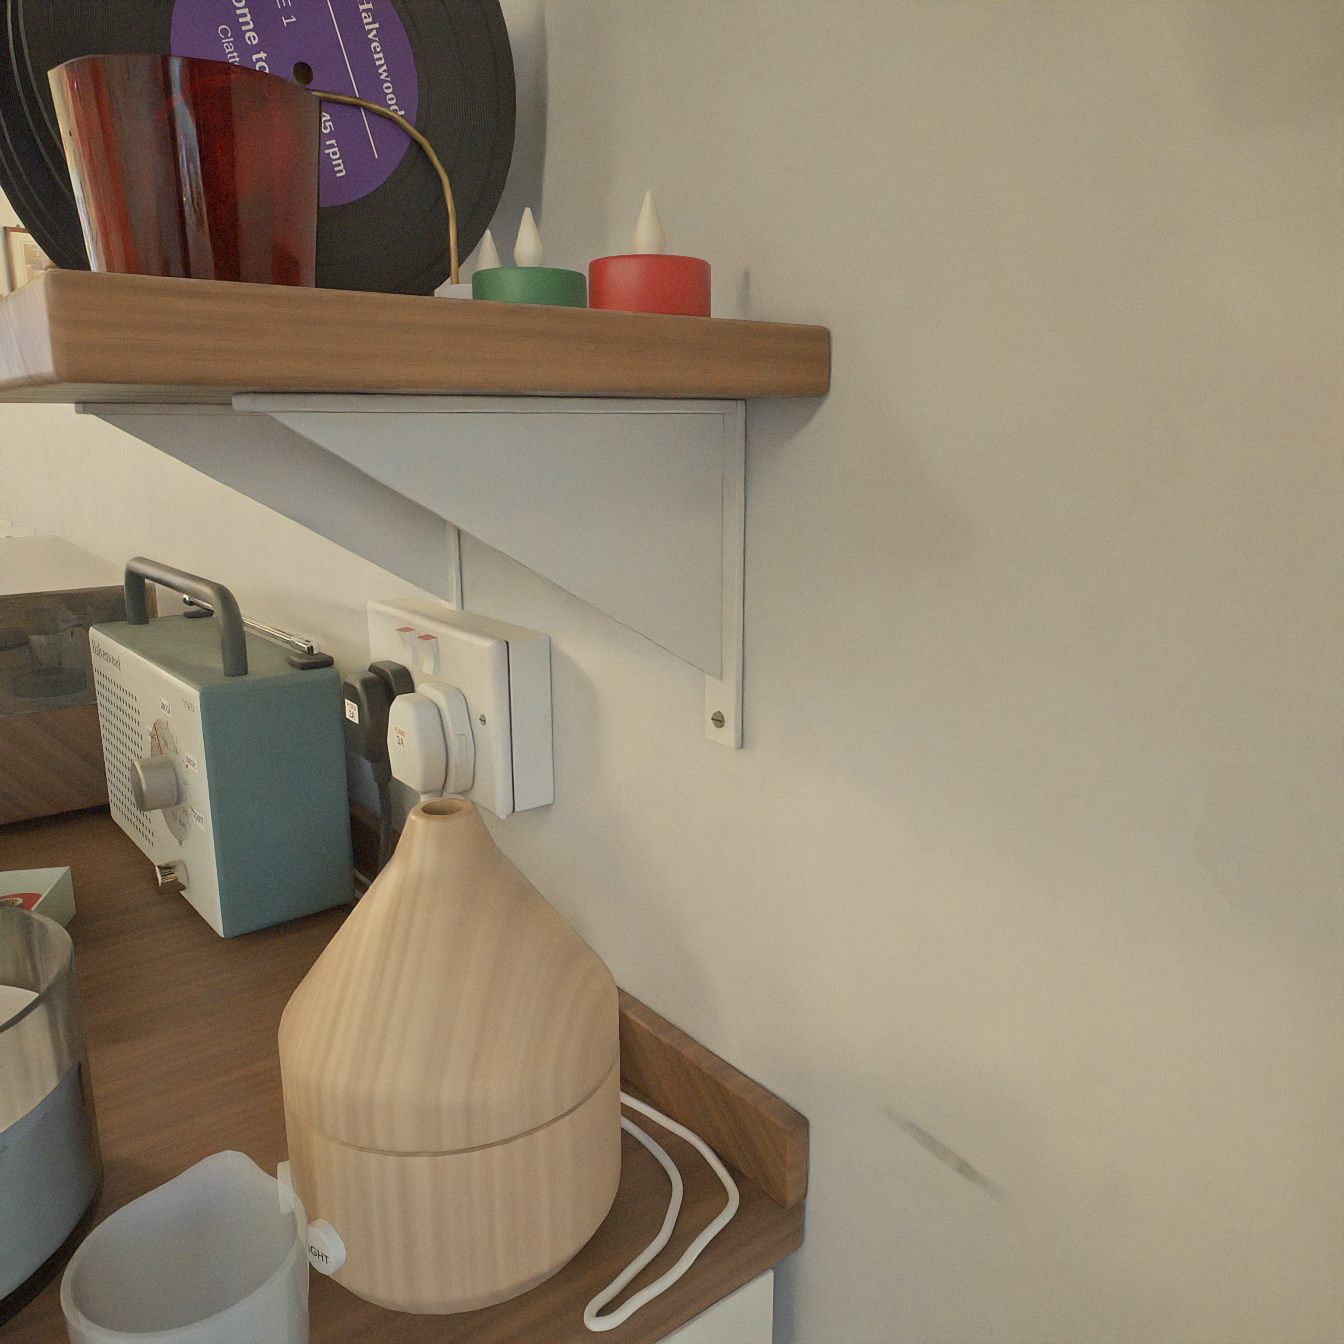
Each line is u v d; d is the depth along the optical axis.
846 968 0.377
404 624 0.558
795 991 0.401
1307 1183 0.260
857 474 0.342
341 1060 0.341
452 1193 0.339
